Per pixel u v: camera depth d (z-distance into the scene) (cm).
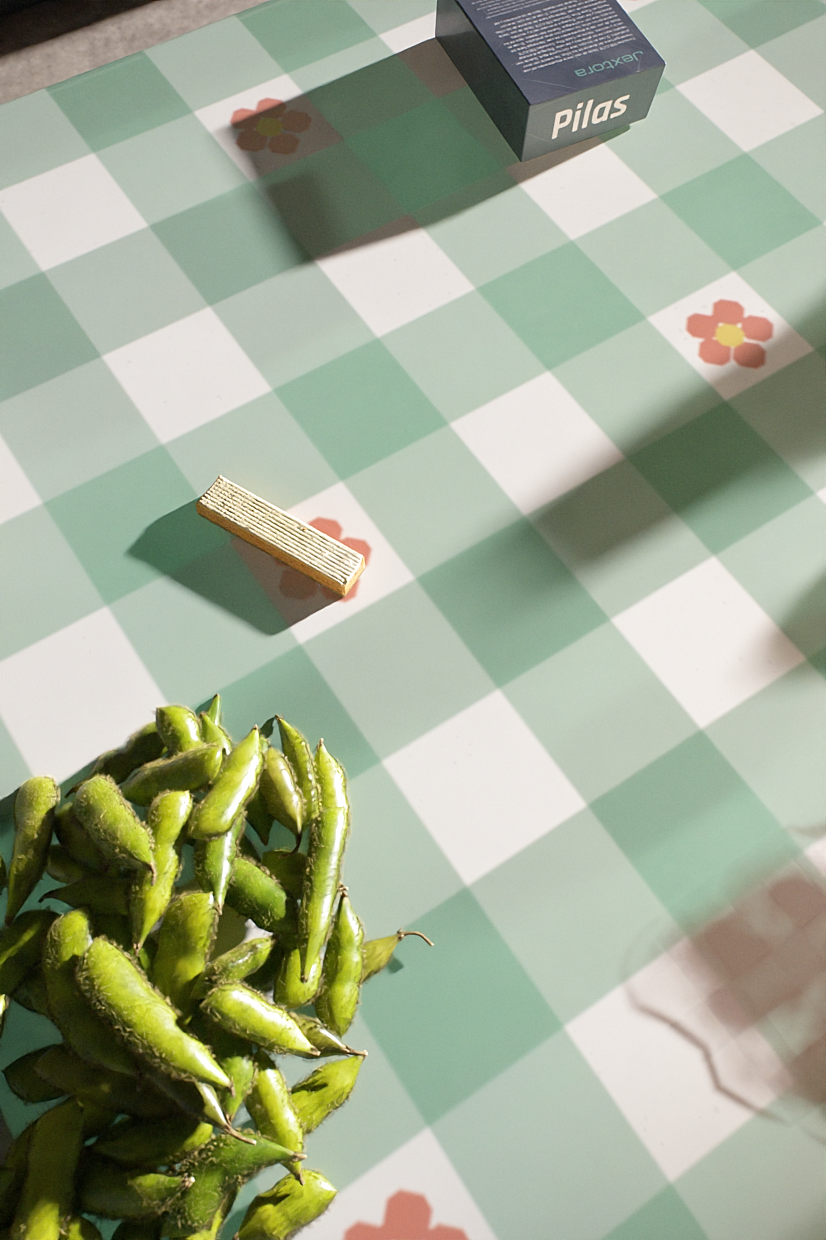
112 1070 40.3
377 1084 41.9
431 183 62.6
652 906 45.1
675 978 43.9
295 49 67.1
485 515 53.1
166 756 46.7
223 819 42.2
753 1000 43.6
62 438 54.3
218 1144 38.6
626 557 52.3
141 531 52.1
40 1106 41.2
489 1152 41.0
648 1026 43.1
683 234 61.5
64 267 59.0
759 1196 40.7
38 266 59.0
